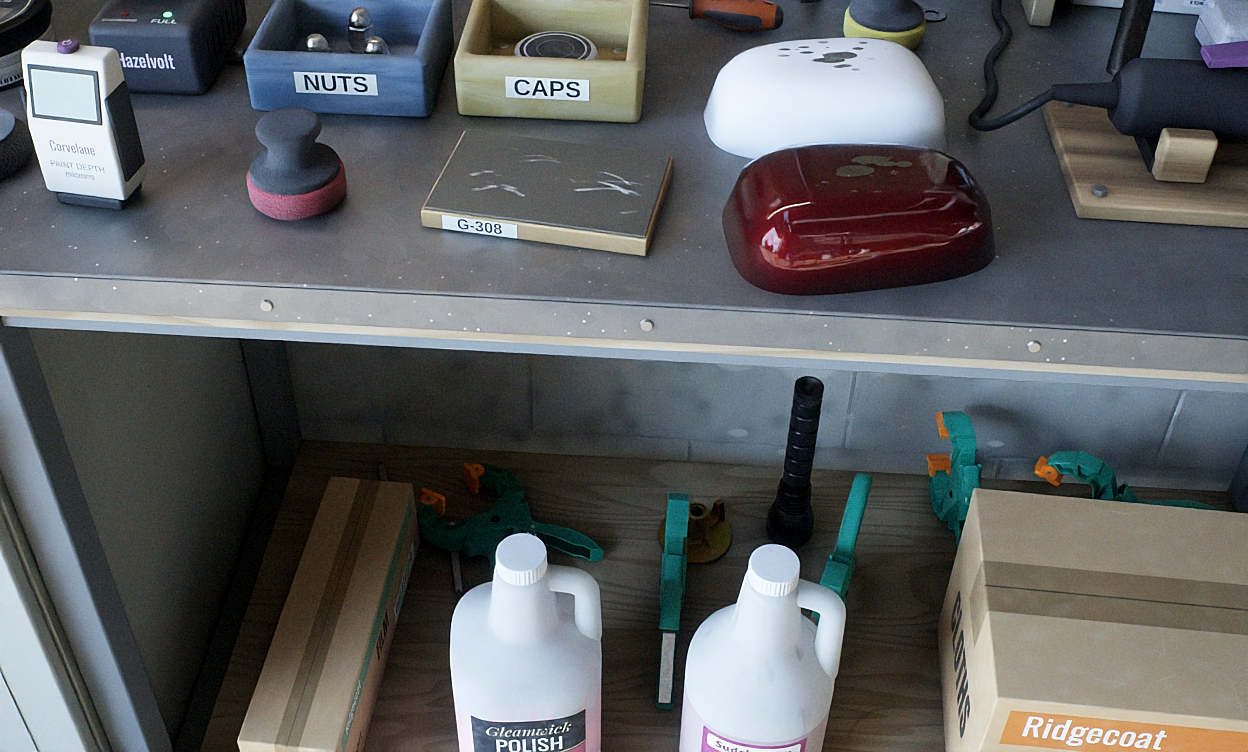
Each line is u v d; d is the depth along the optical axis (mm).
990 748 1237
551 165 901
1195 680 1203
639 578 1575
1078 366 831
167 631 1411
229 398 1578
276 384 1636
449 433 1763
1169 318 812
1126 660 1220
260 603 1540
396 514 1508
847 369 909
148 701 1249
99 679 1189
